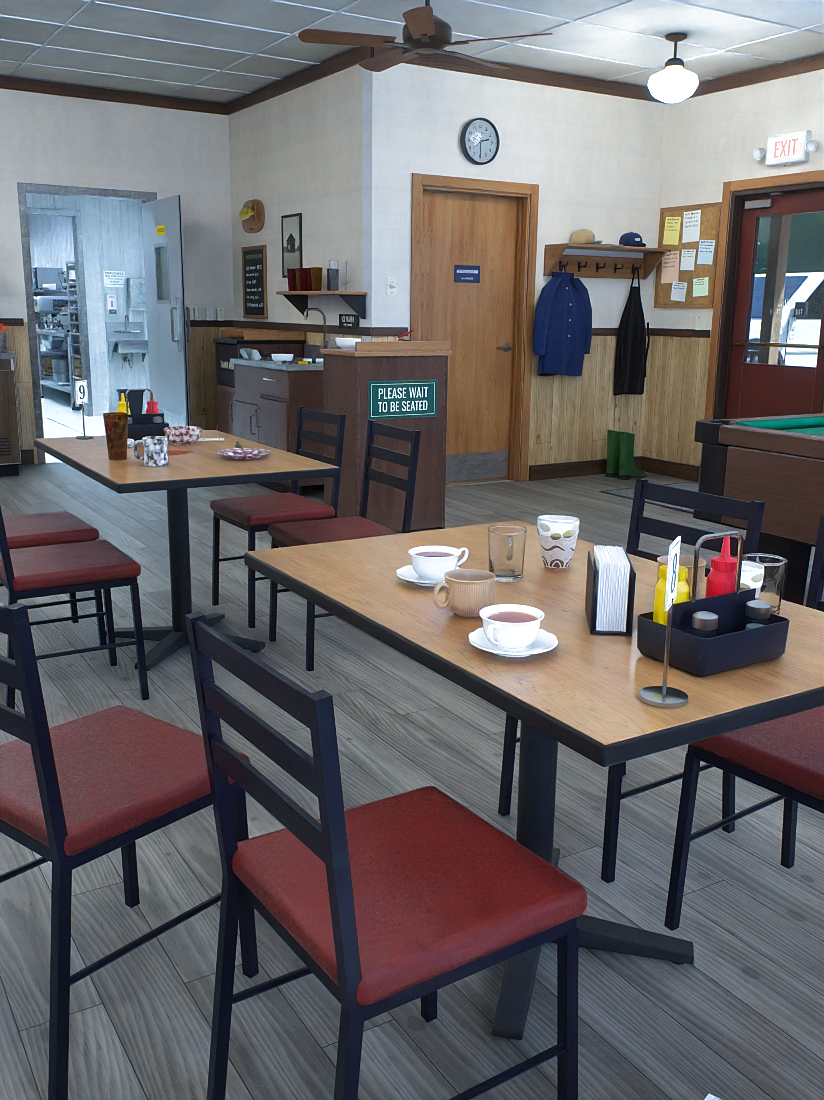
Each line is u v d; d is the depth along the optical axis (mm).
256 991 1666
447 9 5774
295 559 2221
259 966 2051
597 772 2930
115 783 1789
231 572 5055
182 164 8462
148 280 8483
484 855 1571
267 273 8257
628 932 2105
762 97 7072
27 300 8046
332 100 7028
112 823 1684
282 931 1475
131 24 6197
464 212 7213
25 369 8153
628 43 6455
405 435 3790
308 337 7749
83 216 11383
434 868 1533
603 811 2703
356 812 1699
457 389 7487
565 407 7926
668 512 6723
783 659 1628
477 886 1487
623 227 7860
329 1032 1869
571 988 1528
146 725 2036
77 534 3769
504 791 2656
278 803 1342
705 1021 1914
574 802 2750
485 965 1418
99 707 3347
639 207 7901
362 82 6662
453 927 1388
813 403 7088
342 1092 1309
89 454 3705
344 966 1268
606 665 1588
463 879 1505
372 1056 1811
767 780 1964
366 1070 1778
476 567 2176
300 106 7443
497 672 1550
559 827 2616
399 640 1719
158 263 8270
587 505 6923
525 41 6438
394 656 3875
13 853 2458
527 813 2059
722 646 1537
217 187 8650
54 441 4034
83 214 11379
